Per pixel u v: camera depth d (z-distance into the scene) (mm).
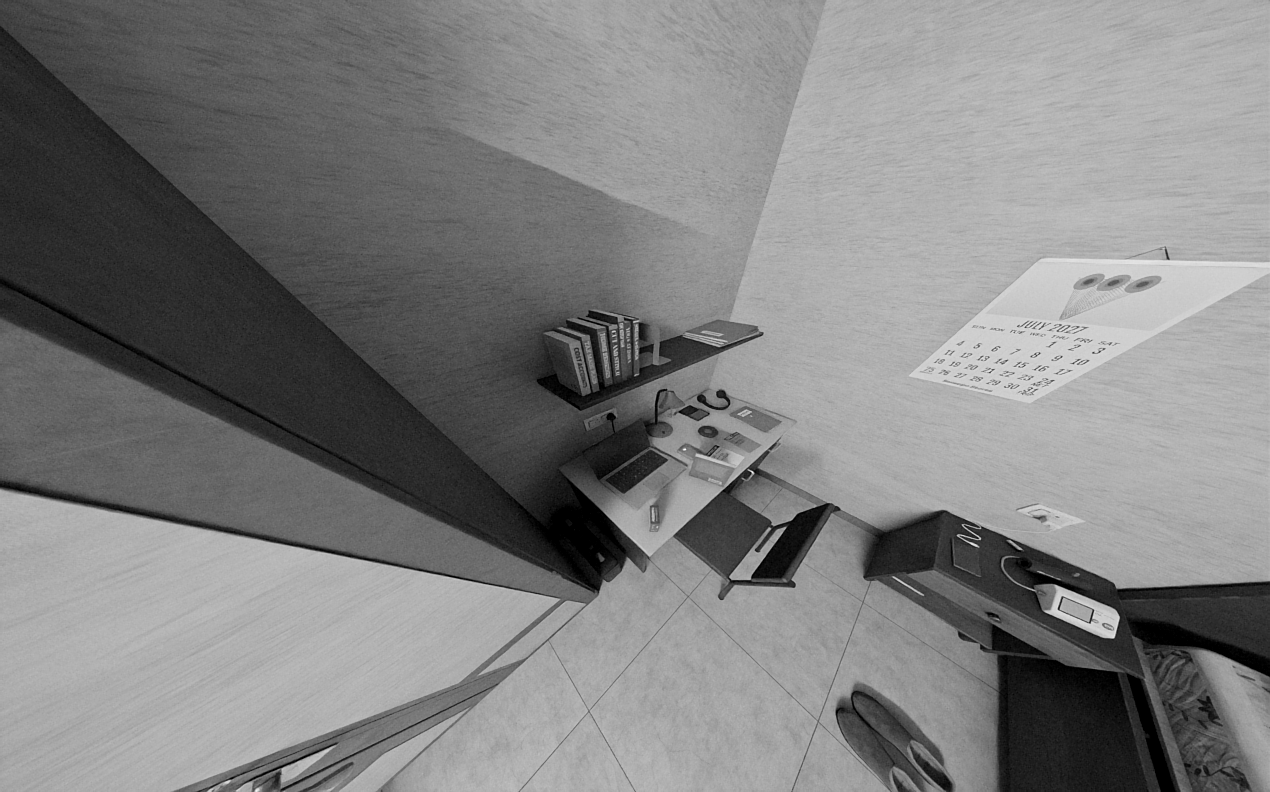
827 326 1034
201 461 118
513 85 398
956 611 1101
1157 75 459
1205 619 768
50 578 109
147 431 103
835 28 643
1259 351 532
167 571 132
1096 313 627
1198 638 801
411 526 220
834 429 1272
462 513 300
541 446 972
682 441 1244
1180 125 468
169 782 219
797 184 853
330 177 346
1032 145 565
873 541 1455
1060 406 751
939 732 892
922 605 1120
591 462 962
